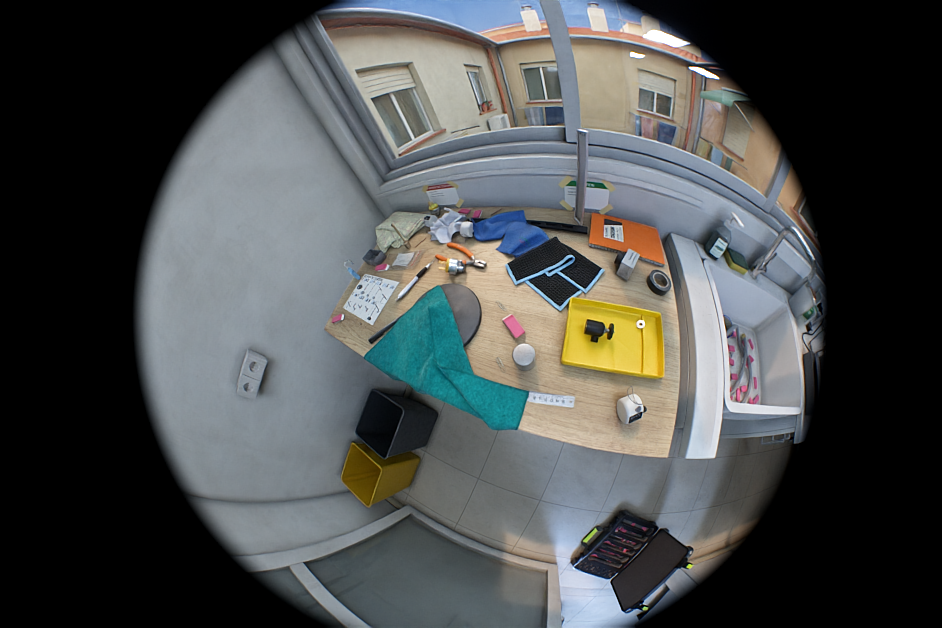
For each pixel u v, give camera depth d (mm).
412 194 641
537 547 576
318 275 589
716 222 233
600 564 338
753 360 219
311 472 540
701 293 268
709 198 204
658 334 271
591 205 447
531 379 318
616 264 357
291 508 325
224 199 158
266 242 359
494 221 516
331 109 287
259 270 360
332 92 234
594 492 686
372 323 486
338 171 510
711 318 237
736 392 234
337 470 698
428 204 672
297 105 198
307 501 446
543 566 451
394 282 538
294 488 417
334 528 390
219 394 214
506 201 559
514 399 307
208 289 187
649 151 248
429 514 824
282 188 341
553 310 366
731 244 232
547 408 287
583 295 363
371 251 637
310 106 242
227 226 204
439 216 654
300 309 542
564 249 398
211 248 170
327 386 687
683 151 184
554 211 508
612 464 738
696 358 226
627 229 396
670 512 385
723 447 404
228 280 255
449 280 477
